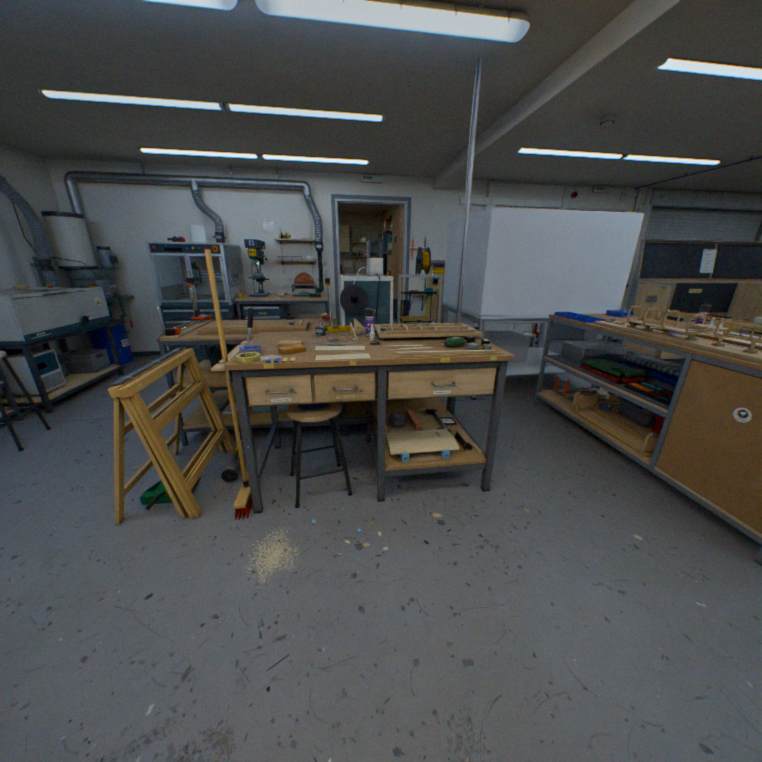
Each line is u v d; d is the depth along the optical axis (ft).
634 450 6.903
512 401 10.456
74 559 4.790
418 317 9.185
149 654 3.644
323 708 3.217
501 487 6.426
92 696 3.289
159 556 4.853
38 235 10.860
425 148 10.868
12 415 9.186
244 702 3.255
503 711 3.209
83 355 11.164
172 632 3.862
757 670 3.554
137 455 7.360
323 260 14.986
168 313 12.489
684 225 17.462
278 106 8.014
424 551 4.981
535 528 5.436
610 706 3.253
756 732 3.081
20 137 10.247
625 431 7.689
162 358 5.872
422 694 3.329
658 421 7.564
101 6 4.922
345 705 3.241
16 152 11.222
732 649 3.747
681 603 4.252
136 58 6.180
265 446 6.550
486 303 9.458
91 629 3.885
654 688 3.394
